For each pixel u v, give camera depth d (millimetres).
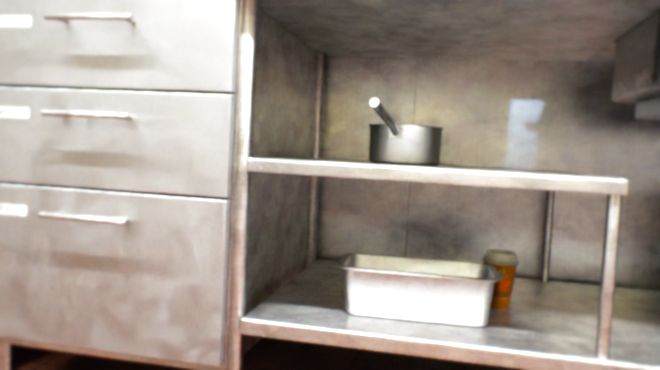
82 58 1087
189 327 1065
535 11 1061
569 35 1245
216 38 1030
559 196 1575
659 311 1288
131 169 1076
